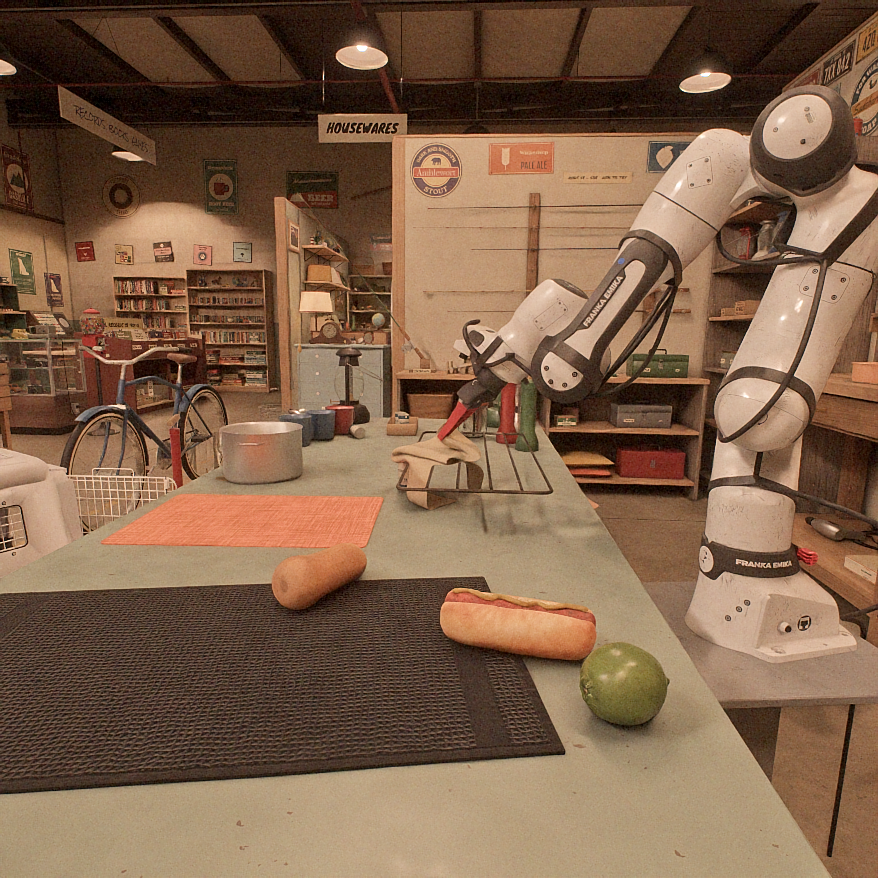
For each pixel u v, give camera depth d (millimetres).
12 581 722
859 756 1533
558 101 8611
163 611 644
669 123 8679
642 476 4002
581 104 8624
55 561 786
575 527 955
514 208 4079
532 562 806
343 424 1789
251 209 10215
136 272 10548
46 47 7785
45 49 7839
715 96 8460
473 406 1046
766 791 404
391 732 454
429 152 4047
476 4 5617
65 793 394
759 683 739
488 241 4130
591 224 4064
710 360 4125
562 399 876
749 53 7676
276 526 935
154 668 536
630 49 7515
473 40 7404
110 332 7252
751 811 387
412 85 8820
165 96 9166
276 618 632
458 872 340
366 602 672
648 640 603
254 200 10185
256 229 10270
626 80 8459
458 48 7565
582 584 737
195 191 10225
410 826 372
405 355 4313
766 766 868
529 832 368
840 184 702
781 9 6644
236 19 6945
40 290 9965
